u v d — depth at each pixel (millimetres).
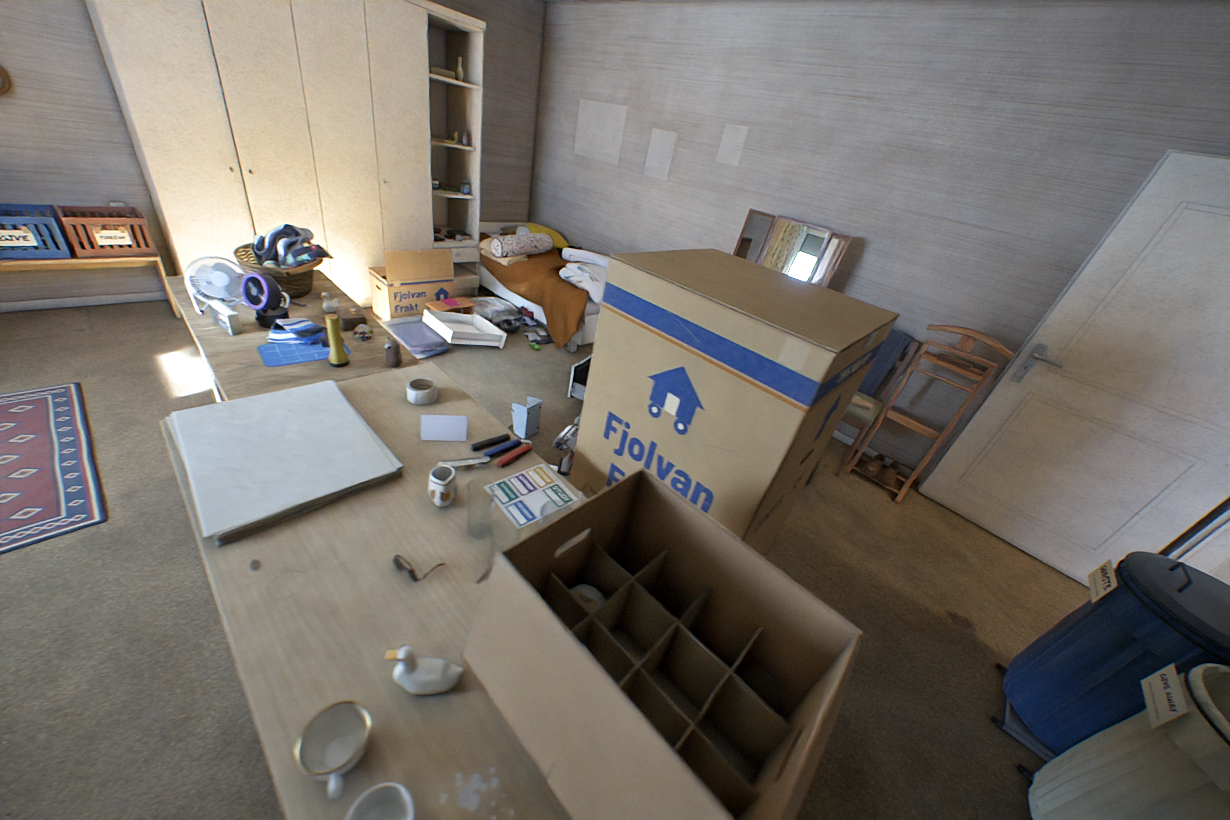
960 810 1392
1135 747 1146
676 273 1055
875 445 3125
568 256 4070
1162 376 2030
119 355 2522
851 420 2715
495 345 3461
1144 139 1986
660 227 3867
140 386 2335
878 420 2826
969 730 1615
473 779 648
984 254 2458
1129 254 2009
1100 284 2094
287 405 1235
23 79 2345
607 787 527
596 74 3897
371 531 973
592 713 537
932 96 2431
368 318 1934
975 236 2464
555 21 4048
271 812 1103
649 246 4001
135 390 2302
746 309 907
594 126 4064
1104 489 2259
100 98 2550
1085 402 2229
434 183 3817
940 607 2088
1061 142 2156
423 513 1041
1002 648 1955
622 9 3560
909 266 2709
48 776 1083
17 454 1833
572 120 4223
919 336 2771
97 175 2676
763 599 755
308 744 623
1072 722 1463
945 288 2617
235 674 1334
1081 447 2281
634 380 1160
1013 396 2422
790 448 915
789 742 626
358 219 3280
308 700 691
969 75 2311
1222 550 2050
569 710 561
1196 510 2058
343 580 866
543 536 716
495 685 658
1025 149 2245
